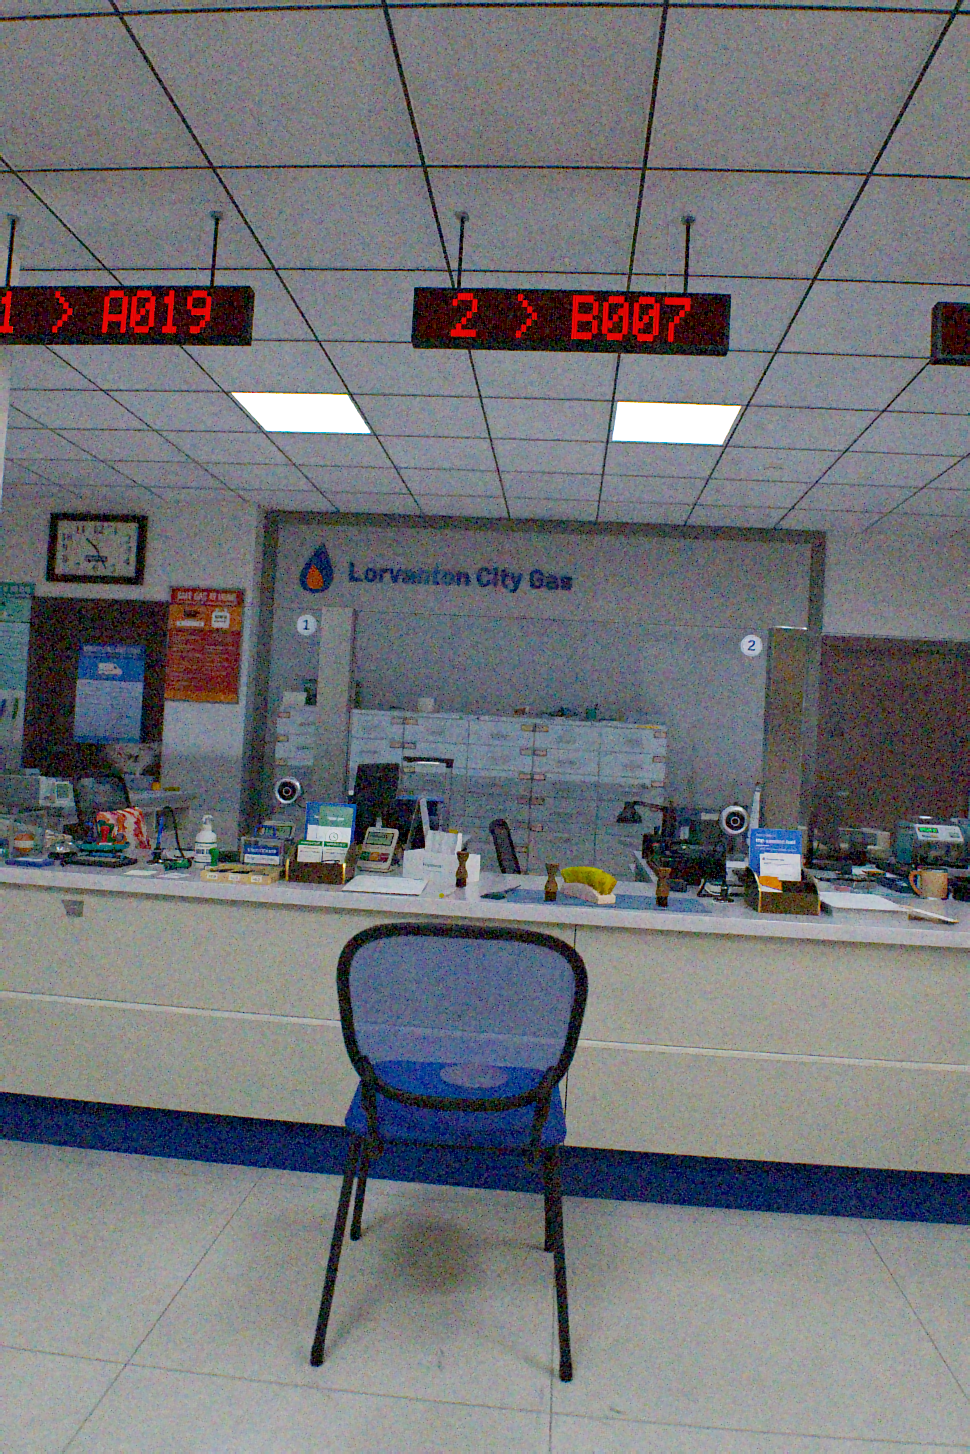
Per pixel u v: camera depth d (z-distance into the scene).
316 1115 2.612
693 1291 2.161
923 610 6.595
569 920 2.555
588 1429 1.688
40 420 5.090
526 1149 1.899
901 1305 2.130
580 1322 2.021
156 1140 2.693
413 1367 1.840
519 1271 2.213
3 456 3.268
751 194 2.689
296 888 2.632
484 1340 1.940
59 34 2.166
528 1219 2.468
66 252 3.228
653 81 2.238
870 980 2.517
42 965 2.692
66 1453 1.545
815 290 3.229
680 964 2.556
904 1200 2.533
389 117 2.437
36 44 2.201
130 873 2.714
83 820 3.482
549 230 2.954
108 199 2.883
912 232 2.823
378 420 4.851
